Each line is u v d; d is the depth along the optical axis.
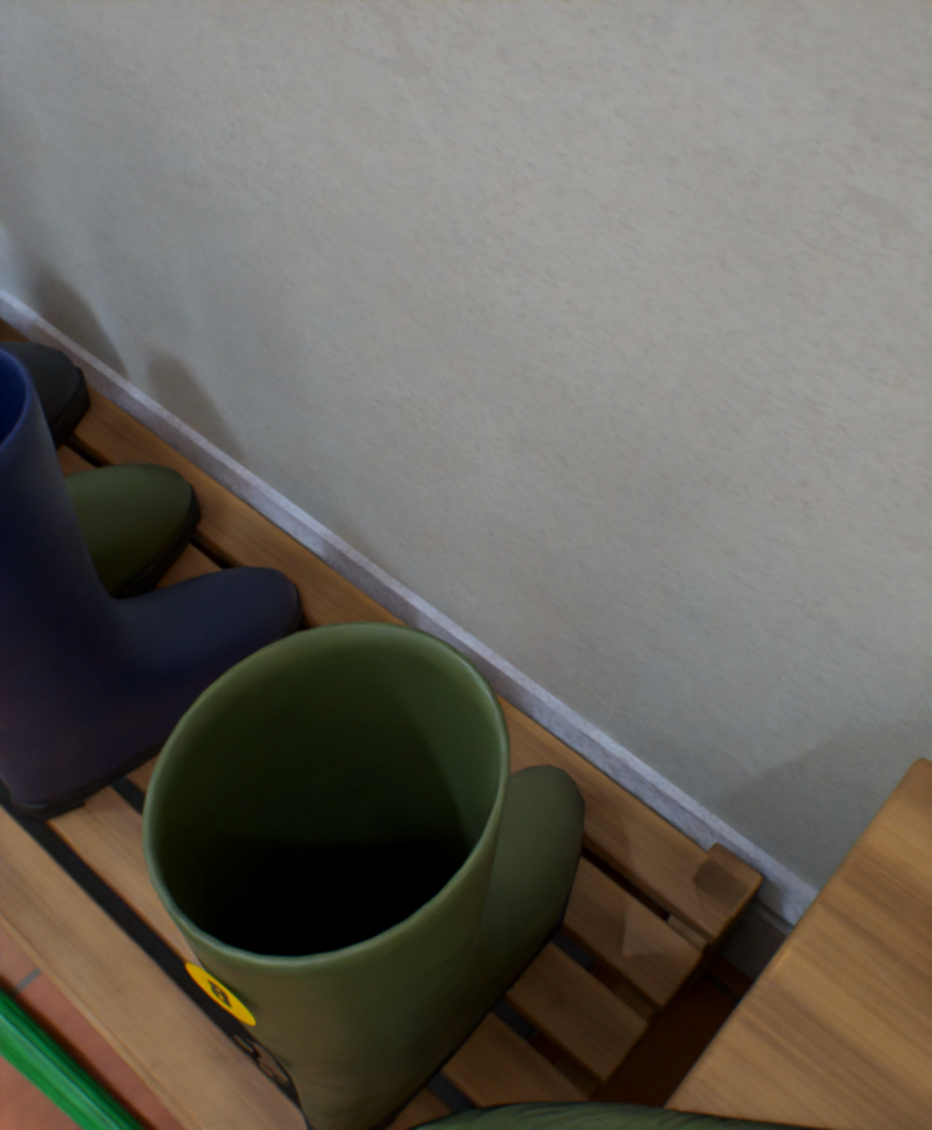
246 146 0.699
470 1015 0.628
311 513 0.970
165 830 0.399
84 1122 0.809
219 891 0.475
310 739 0.479
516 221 0.578
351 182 0.650
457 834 0.521
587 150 0.518
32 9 0.769
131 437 1.000
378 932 0.645
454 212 0.606
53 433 0.972
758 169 0.464
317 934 0.609
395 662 0.445
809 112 0.433
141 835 0.782
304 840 0.535
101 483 0.855
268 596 0.831
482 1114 0.413
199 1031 0.707
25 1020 0.845
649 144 0.493
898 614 0.568
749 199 0.476
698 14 0.439
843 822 0.715
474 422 0.717
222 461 1.010
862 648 0.602
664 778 0.837
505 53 0.515
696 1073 0.423
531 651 0.855
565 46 0.491
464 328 0.663
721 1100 0.417
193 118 0.719
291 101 0.641
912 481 0.510
